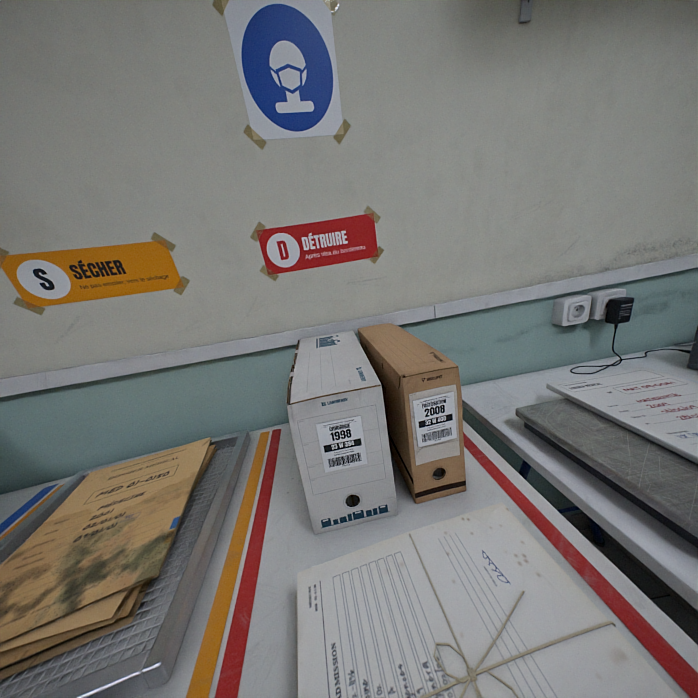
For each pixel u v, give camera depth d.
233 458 0.653
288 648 0.359
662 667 0.320
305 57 0.602
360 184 0.682
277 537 0.487
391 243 0.735
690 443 0.501
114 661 0.384
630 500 0.479
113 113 0.580
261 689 0.335
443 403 0.451
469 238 0.768
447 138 0.689
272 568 0.443
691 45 0.732
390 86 0.641
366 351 0.684
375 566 0.355
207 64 0.582
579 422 0.593
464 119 0.685
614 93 0.730
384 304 0.780
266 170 0.642
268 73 0.599
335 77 0.619
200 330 0.716
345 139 0.652
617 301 0.825
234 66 0.588
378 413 0.424
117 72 0.566
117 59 0.562
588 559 0.407
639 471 0.474
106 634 0.401
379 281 0.759
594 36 0.689
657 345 0.982
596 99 0.726
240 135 0.618
